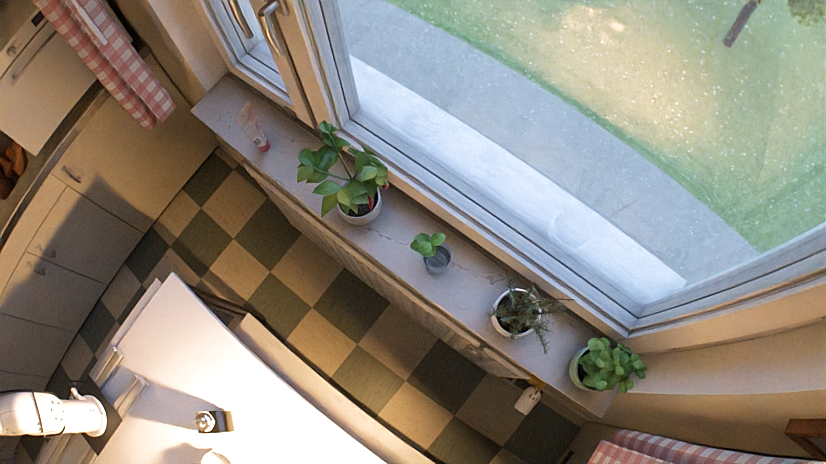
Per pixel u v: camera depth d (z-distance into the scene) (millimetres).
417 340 1843
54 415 687
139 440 973
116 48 872
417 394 1766
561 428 1695
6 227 1085
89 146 1336
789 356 429
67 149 1242
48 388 1714
